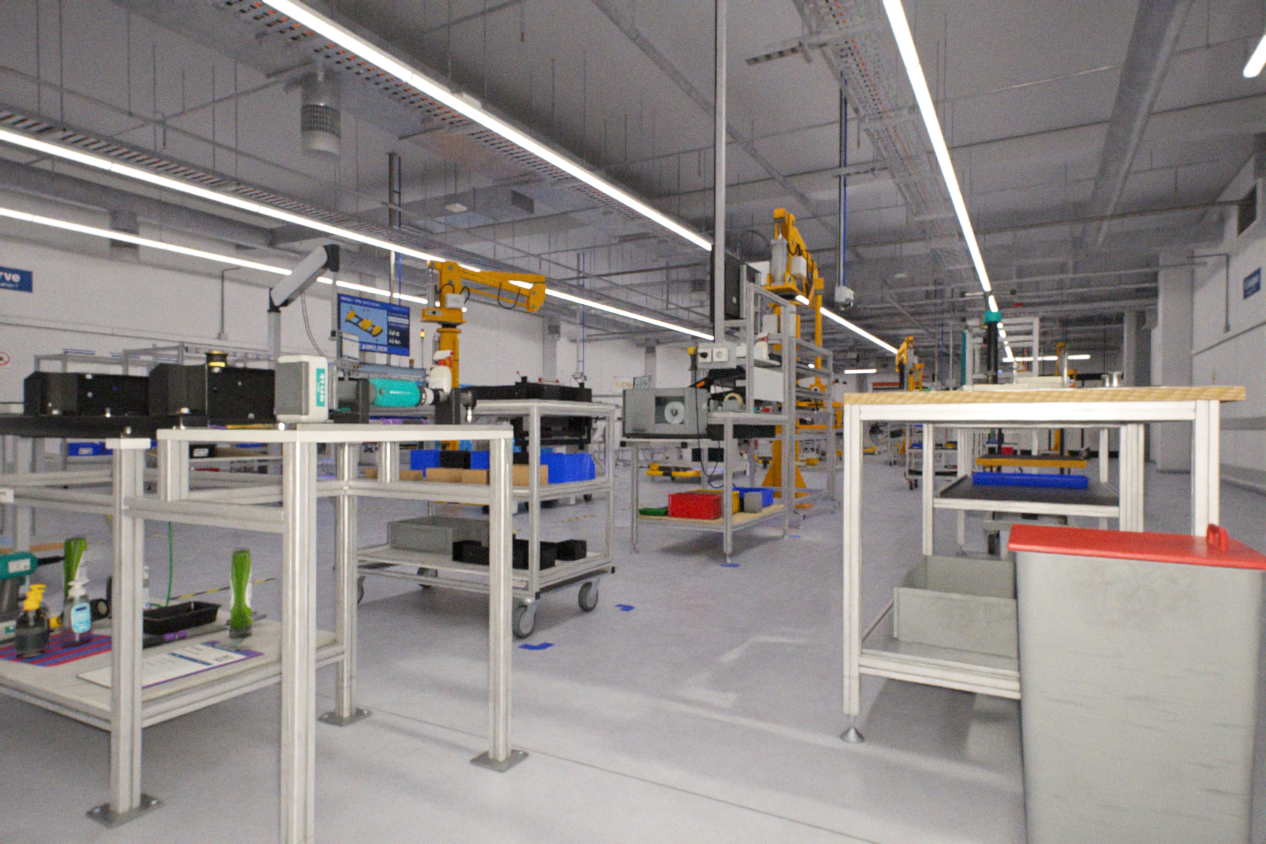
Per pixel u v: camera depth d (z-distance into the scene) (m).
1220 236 11.495
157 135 9.479
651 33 6.929
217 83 8.023
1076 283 14.926
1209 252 12.392
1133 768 1.322
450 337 10.006
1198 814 1.281
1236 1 6.469
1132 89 6.436
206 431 1.397
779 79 7.829
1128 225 13.454
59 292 10.458
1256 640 1.242
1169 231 11.797
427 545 3.346
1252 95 8.270
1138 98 6.568
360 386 1.418
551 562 2.969
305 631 1.301
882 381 30.493
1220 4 6.511
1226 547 1.324
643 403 4.352
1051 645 1.376
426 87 5.197
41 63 7.653
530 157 6.718
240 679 1.762
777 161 10.218
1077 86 8.014
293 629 1.278
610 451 3.260
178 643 2.003
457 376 10.045
